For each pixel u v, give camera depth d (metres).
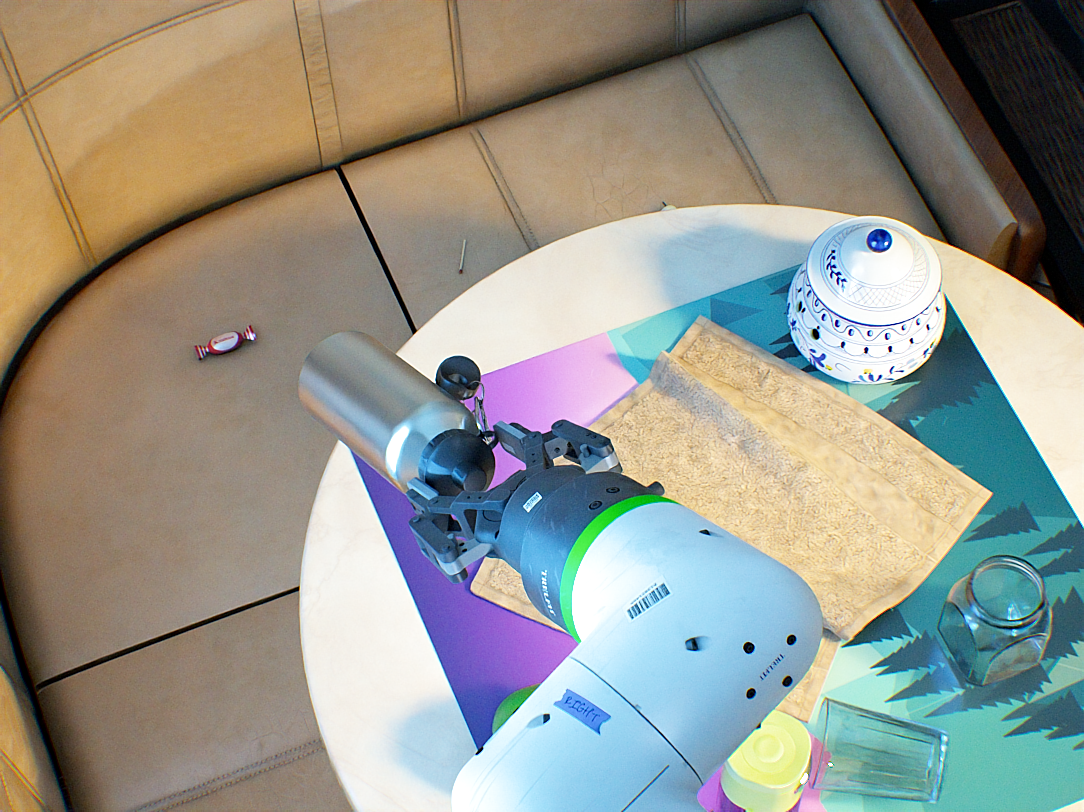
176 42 2.485
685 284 2.261
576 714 1.347
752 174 2.676
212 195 2.670
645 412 2.185
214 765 2.327
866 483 2.147
